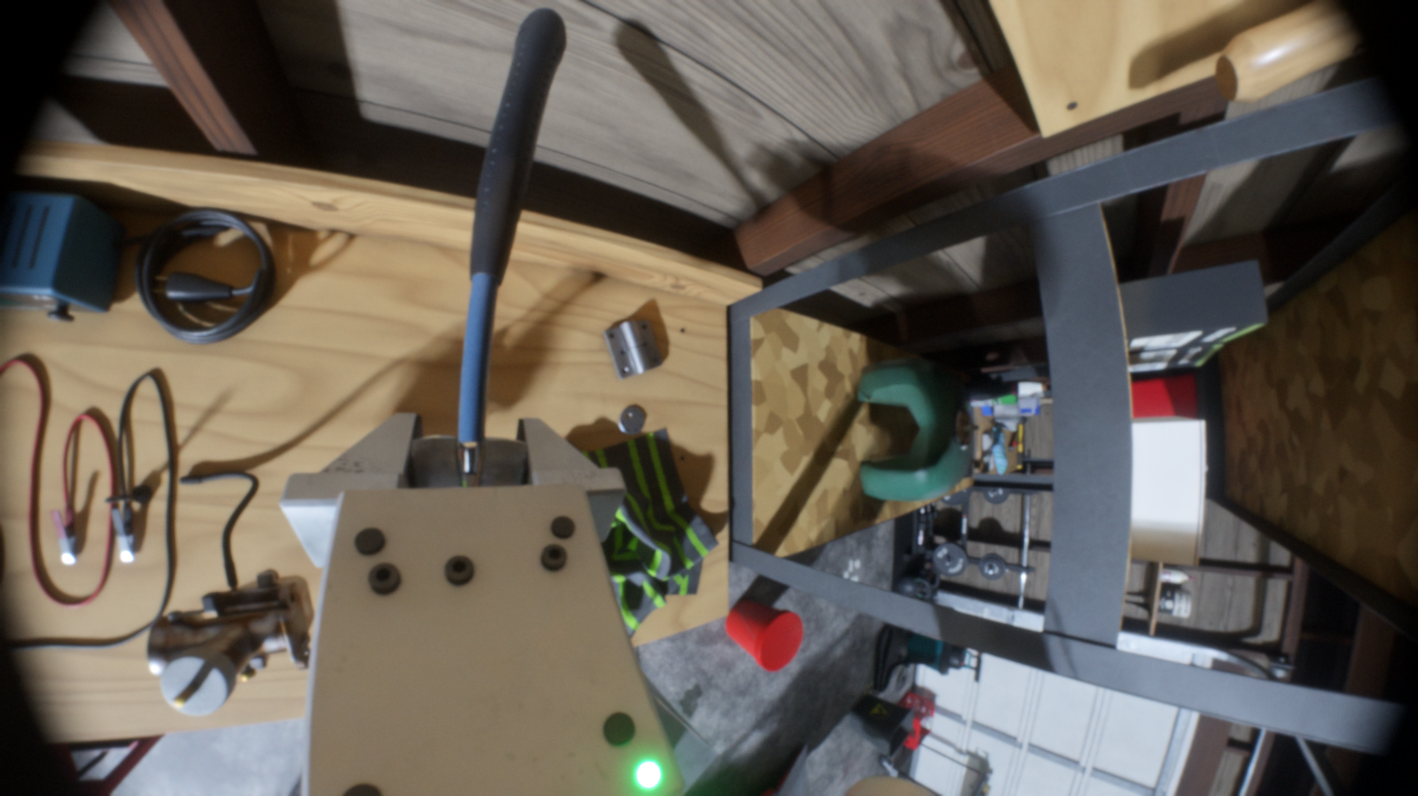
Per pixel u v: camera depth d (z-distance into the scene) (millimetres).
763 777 1758
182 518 193
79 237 112
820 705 2078
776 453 608
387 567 57
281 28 149
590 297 467
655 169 414
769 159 398
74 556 125
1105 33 117
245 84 145
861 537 2355
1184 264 428
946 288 760
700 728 1519
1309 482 299
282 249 253
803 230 439
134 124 151
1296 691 100
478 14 193
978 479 1278
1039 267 262
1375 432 176
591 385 465
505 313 401
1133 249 473
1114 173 202
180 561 188
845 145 366
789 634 1494
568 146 360
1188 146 156
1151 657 178
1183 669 159
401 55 209
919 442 545
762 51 253
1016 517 2520
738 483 601
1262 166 222
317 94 215
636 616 454
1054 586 247
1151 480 242
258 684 216
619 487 124
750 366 583
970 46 220
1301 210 251
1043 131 198
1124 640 1710
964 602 2650
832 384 713
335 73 203
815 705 2046
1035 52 142
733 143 371
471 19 196
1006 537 2571
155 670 114
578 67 260
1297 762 799
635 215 516
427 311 347
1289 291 303
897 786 160
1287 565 1084
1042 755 1965
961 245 566
